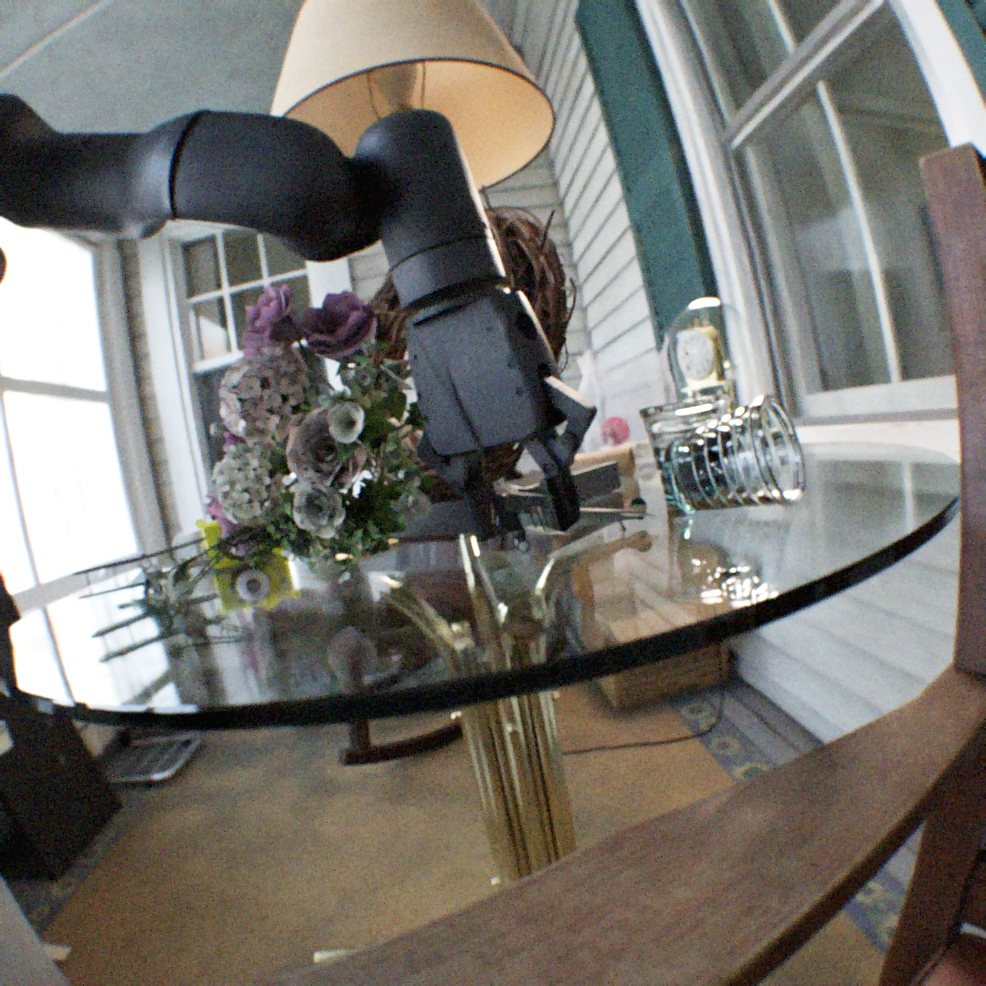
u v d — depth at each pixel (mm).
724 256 1270
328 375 2615
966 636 278
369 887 1043
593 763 1379
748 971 150
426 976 171
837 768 236
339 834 1244
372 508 466
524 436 381
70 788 1270
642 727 1502
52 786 1210
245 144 291
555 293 497
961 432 279
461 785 1391
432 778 1447
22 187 319
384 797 1386
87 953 829
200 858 1179
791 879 180
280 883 1076
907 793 201
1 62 1151
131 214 330
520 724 746
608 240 2062
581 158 2106
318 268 2519
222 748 1791
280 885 1069
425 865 1094
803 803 220
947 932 258
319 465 447
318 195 308
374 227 389
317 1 532
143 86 1705
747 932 162
